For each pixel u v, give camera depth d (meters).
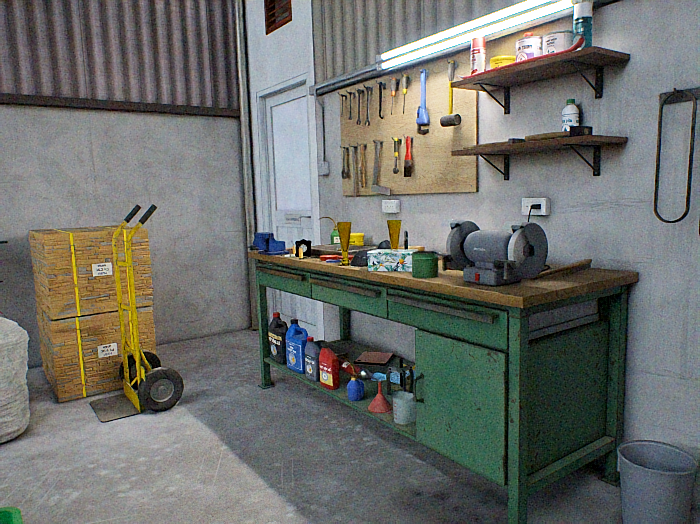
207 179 4.507
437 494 2.096
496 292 1.723
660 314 1.984
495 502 2.030
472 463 1.901
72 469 2.385
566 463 1.929
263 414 2.920
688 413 1.939
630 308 2.074
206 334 4.621
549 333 1.878
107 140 4.037
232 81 4.580
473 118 2.590
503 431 1.770
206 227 4.538
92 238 3.205
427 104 2.835
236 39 4.481
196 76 4.382
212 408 3.026
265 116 4.498
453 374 1.935
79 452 2.545
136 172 4.176
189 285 4.497
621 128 2.033
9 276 3.751
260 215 4.650
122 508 2.070
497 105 2.491
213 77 4.480
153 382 2.951
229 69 4.562
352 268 2.384
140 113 4.155
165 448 2.558
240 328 4.800
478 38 2.370
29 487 2.245
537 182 2.357
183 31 4.316
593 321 2.090
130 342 3.386
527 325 1.710
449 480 2.194
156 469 2.361
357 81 3.318
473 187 2.633
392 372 2.965
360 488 2.156
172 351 4.189
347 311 3.642
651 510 1.743
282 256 2.948
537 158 2.345
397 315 2.182
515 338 1.709
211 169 4.519
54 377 3.185
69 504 2.109
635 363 2.080
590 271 2.086
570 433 1.992
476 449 1.878
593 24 2.081
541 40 2.272
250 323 4.852
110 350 3.311
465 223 1.971
